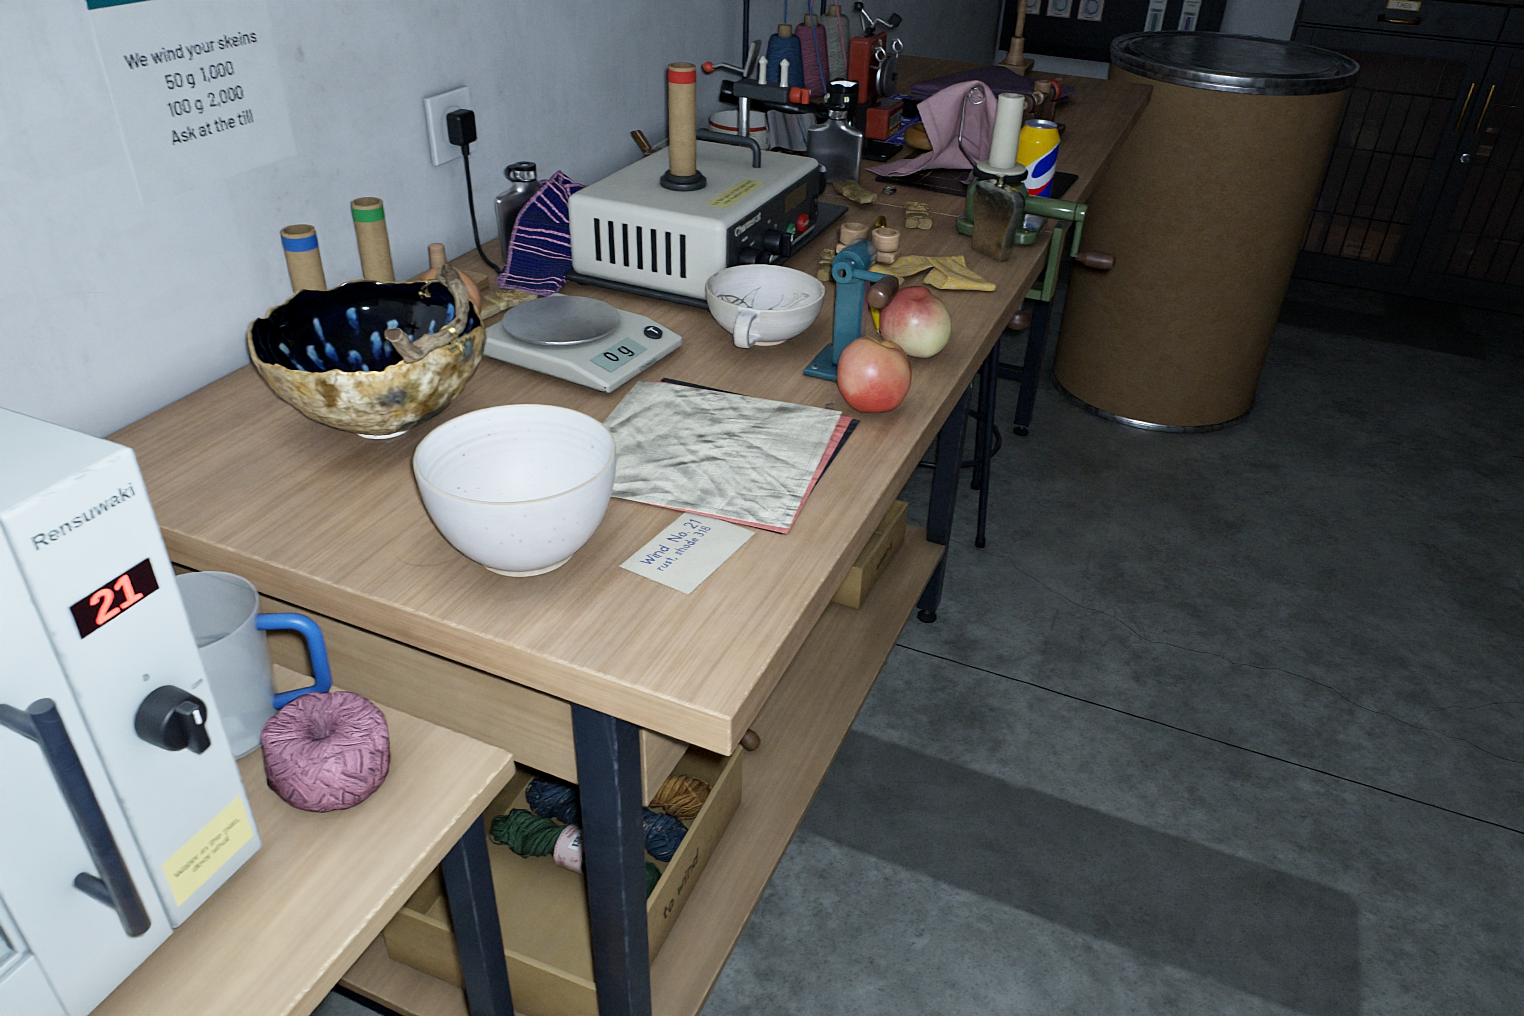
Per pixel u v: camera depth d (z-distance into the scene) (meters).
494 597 0.883
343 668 1.055
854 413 1.164
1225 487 2.719
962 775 1.892
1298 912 1.682
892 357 1.123
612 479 0.889
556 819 1.521
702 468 1.052
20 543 0.535
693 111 1.359
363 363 1.135
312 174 1.235
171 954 0.697
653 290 1.388
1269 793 1.882
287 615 0.810
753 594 0.898
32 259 0.967
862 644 1.867
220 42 1.084
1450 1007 1.557
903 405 1.183
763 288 1.352
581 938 1.367
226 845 0.718
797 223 1.515
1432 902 1.706
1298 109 2.502
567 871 1.450
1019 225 1.628
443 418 1.123
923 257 1.552
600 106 1.741
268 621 0.807
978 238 1.580
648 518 0.985
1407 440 2.956
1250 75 2.484
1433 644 2.235
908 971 1.574
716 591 0.899
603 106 1.749
